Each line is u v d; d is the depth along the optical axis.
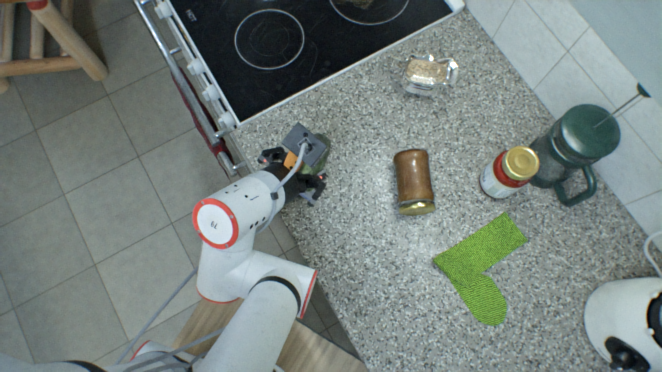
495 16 1.001
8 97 2.016
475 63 1.033
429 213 0.936
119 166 1.924
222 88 1.018
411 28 1.059
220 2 1.081
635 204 0.909
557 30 0.866
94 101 2.009
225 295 0.733
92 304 1.766
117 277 1.795
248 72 1.029
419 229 0.927
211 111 1.993
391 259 0.910
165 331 1.737
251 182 0.720
